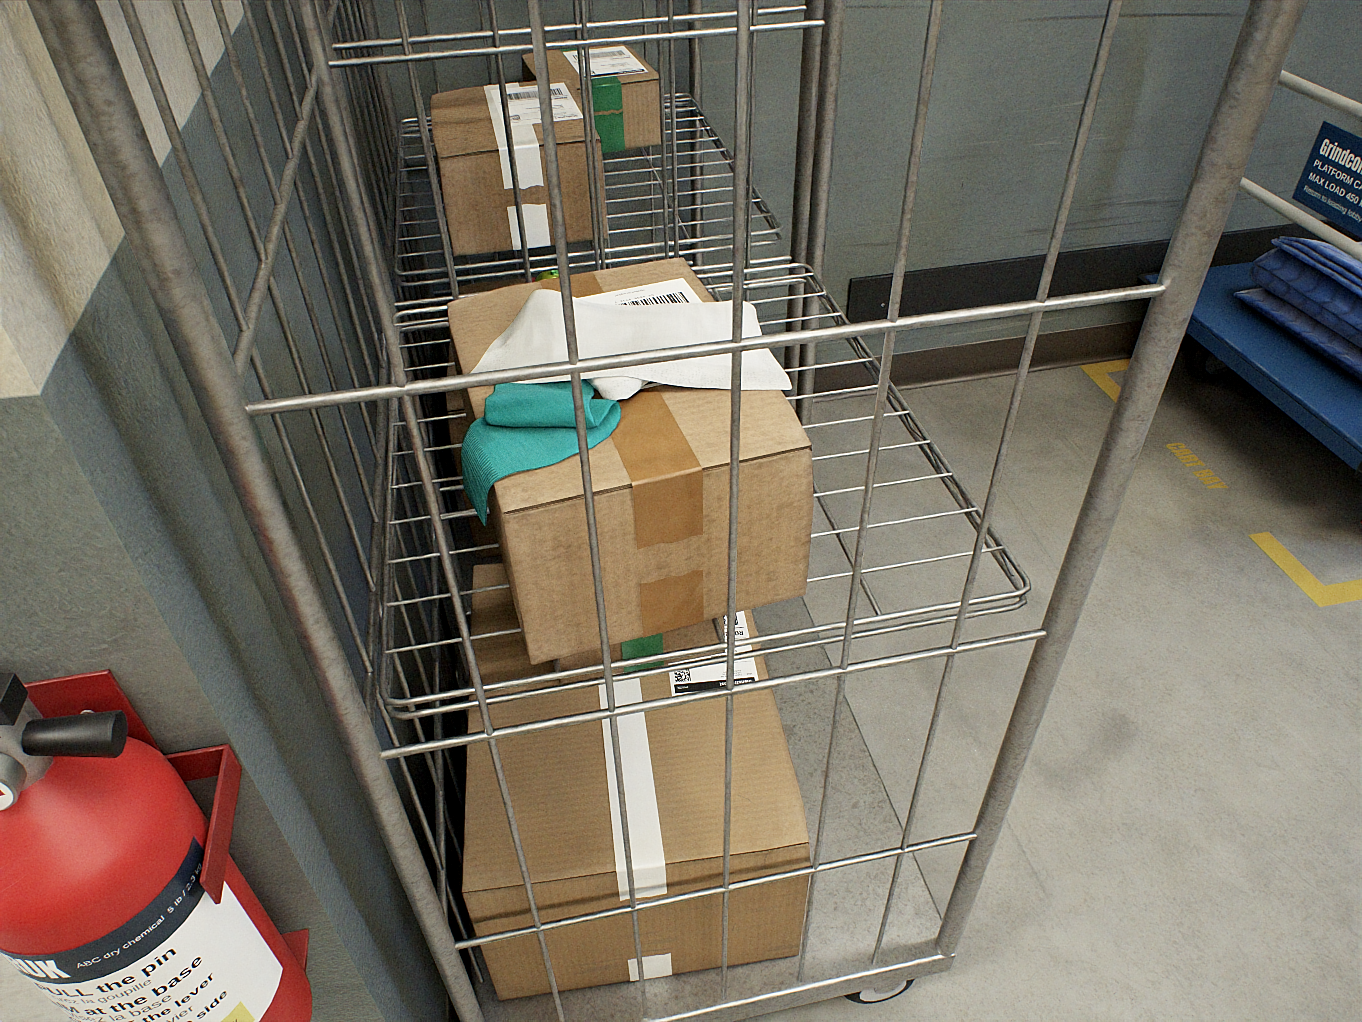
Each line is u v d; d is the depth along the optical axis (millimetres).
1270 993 1223
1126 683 1606
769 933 1062
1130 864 1361
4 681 419
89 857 450
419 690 1312
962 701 1586
